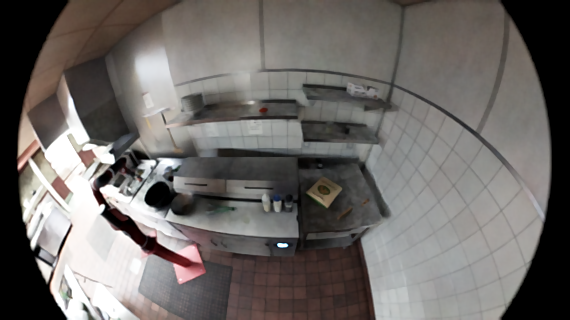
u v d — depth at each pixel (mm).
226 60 911
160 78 916
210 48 829
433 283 368
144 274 982
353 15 643
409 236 747
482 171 250
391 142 1089
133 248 1213
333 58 899
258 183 1089
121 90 876
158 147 1467
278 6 646
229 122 1286
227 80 1023
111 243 1079
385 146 1185
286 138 1405
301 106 1189
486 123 211
